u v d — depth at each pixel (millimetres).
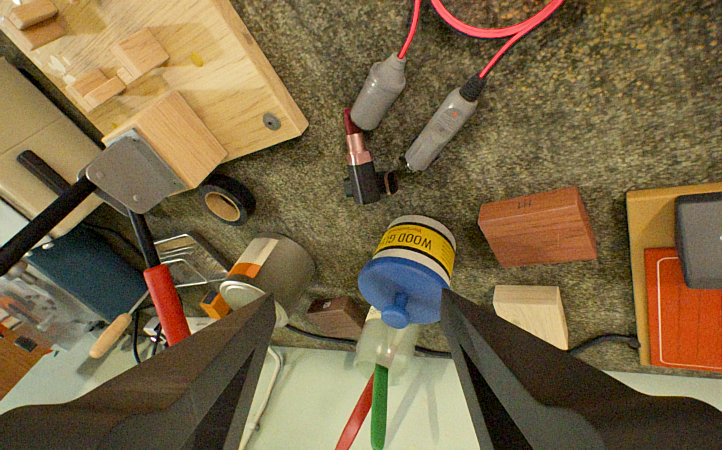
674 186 256
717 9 190
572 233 283
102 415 59
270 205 424
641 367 392
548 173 281
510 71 243
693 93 217
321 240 435
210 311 631
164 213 518
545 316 356
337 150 337
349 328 508
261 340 113
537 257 310
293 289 433
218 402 98
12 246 247
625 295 335
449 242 345
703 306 297
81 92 330
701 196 241
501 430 91
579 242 286
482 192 313
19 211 395
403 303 322
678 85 217
